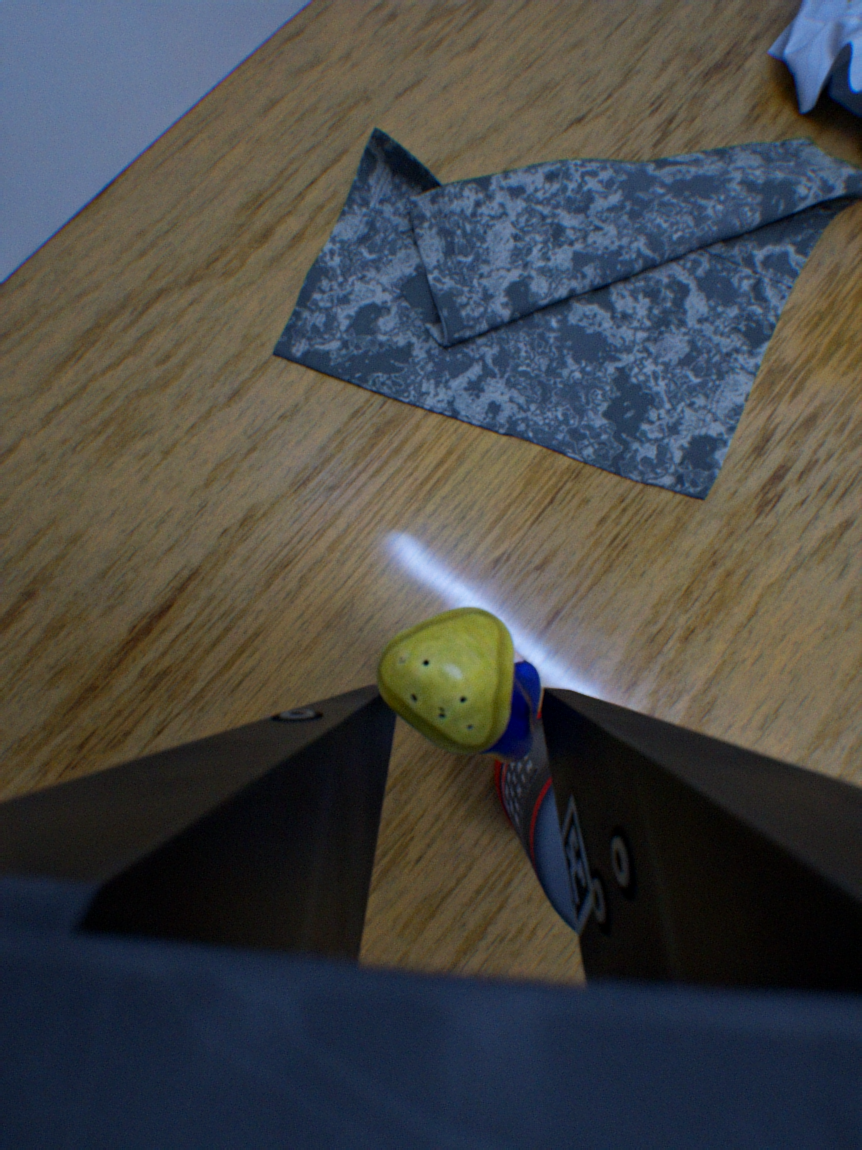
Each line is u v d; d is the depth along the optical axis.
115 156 0.312
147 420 0.290
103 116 0.293
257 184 0.316
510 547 0.271
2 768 0.258
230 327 0.299
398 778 0.252
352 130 0.322
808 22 0.300
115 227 0.314
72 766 0.257
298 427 0.286
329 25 0.338
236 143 0.322
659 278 0.294
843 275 0.294
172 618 0.269
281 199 0.314
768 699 0.253
